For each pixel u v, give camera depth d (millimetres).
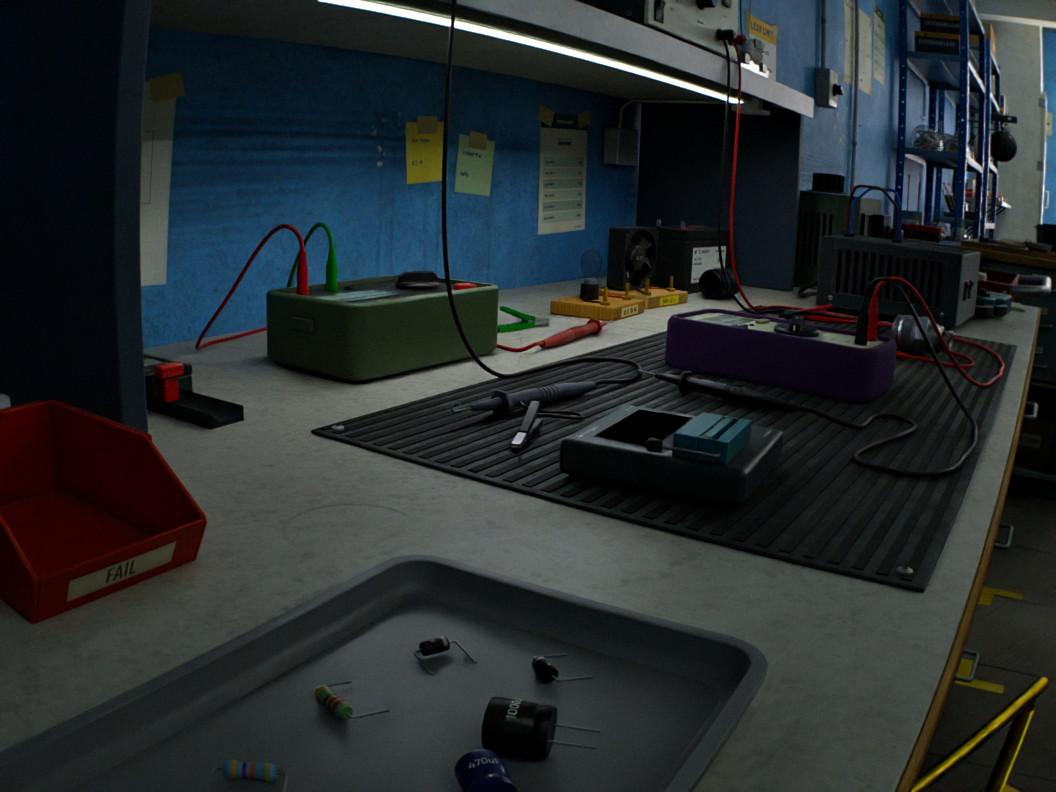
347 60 900
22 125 472
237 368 691
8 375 533
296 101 854
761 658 262
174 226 763
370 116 947
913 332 843
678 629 282
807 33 2182
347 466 475
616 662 284
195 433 516
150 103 708
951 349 915
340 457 489
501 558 370
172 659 269
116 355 433
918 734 241
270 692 253
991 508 435
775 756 234
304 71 853
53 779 190
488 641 295
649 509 425
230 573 338
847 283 1132
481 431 543
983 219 4195
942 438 559
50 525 357
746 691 243
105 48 402
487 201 1153
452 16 579
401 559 327
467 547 379
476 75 1085
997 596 2032
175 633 286
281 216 871
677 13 890
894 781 218
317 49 861
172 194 753
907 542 386
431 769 223
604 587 346
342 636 291
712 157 1393
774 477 476
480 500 435
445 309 711
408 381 671
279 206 866
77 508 379
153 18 636
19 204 486
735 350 704
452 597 323
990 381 735
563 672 277
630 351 805
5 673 242
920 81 3769
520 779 220
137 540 352
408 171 1014
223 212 808
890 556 369
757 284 1392
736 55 1041
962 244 2795
